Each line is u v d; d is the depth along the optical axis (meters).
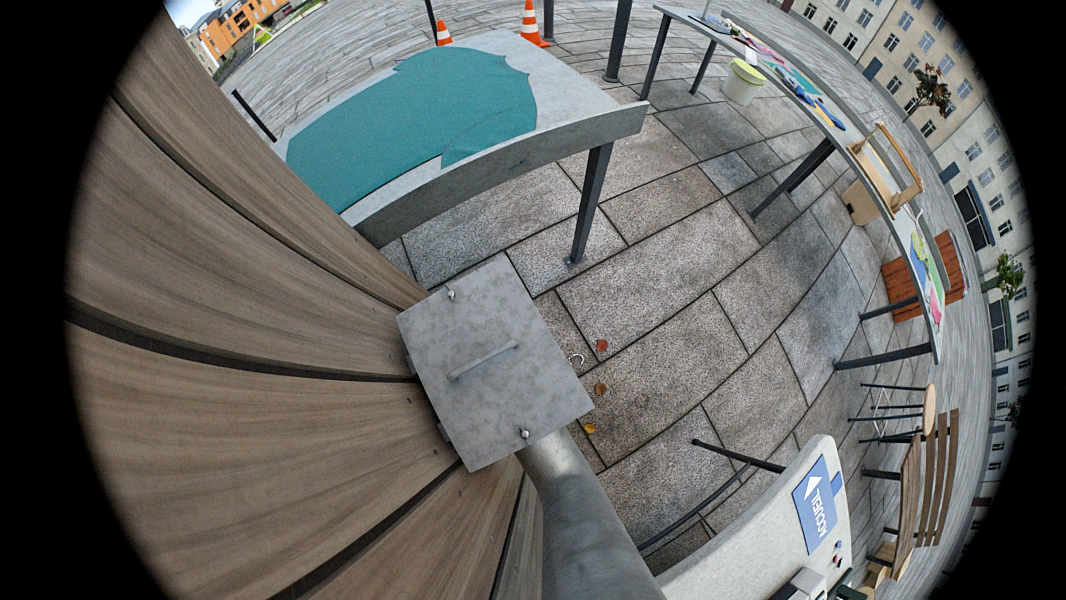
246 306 0.107
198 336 0.061
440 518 0.192
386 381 0.269
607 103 0.529
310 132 0.531
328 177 0.467
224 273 0.092
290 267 0.172
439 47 0.636
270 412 0.096
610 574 0.106
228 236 0.100
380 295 0.357
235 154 0.108
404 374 0.312
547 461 0.306
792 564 0.262
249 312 0.109
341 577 0.066
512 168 0.462
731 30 0.819
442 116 0.508
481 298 0.327
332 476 0.117
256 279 0.124
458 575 0.148
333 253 0.262
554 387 0.299
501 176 0.468
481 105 0.517
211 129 0.072
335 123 0.531
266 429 0.087
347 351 0.215
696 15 0.902
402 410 0.259
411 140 0.487
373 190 0.452
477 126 0.494
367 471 0.152
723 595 0.263
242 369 0.091
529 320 0.321
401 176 0.463
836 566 0.217
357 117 0.530
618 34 1.298
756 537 0.304
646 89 1.513
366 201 0.447
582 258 1.258
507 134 0.484
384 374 0.266
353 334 0.240
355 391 0.197
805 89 0.725
